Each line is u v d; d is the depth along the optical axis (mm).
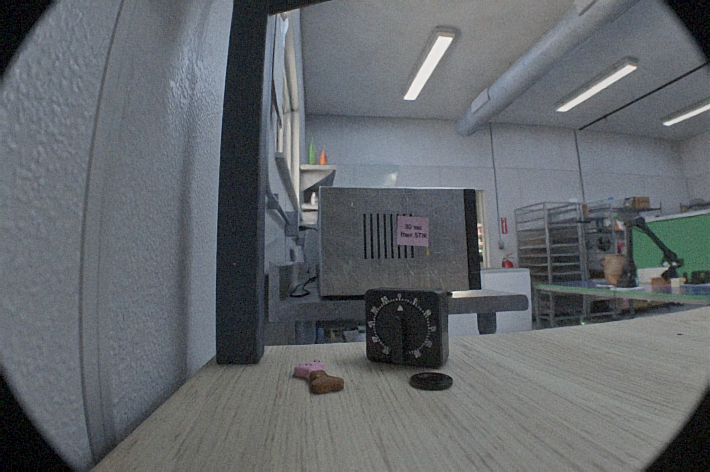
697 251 2651
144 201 228
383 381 242
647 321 389
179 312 288
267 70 346
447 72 3581
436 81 3775
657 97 3904
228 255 296
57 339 136
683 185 5354
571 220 4398
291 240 1749
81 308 155
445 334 280
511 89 3228
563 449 135
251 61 322
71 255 151
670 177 5327
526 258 4747
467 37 2963
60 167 142
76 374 146
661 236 3043
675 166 5380
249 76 320
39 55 118
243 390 224
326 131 4610
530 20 2682
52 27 122
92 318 162
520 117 4753
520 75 3007
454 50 3174
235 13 327
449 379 232
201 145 351
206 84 360
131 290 208
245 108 315
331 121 4638
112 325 184
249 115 315
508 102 3473
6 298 107
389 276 781
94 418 153
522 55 2915
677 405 154
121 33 181
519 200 4851
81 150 157
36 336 122
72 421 136
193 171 328
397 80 3750
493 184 4830
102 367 167
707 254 2546
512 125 5001
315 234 1592
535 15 2613
